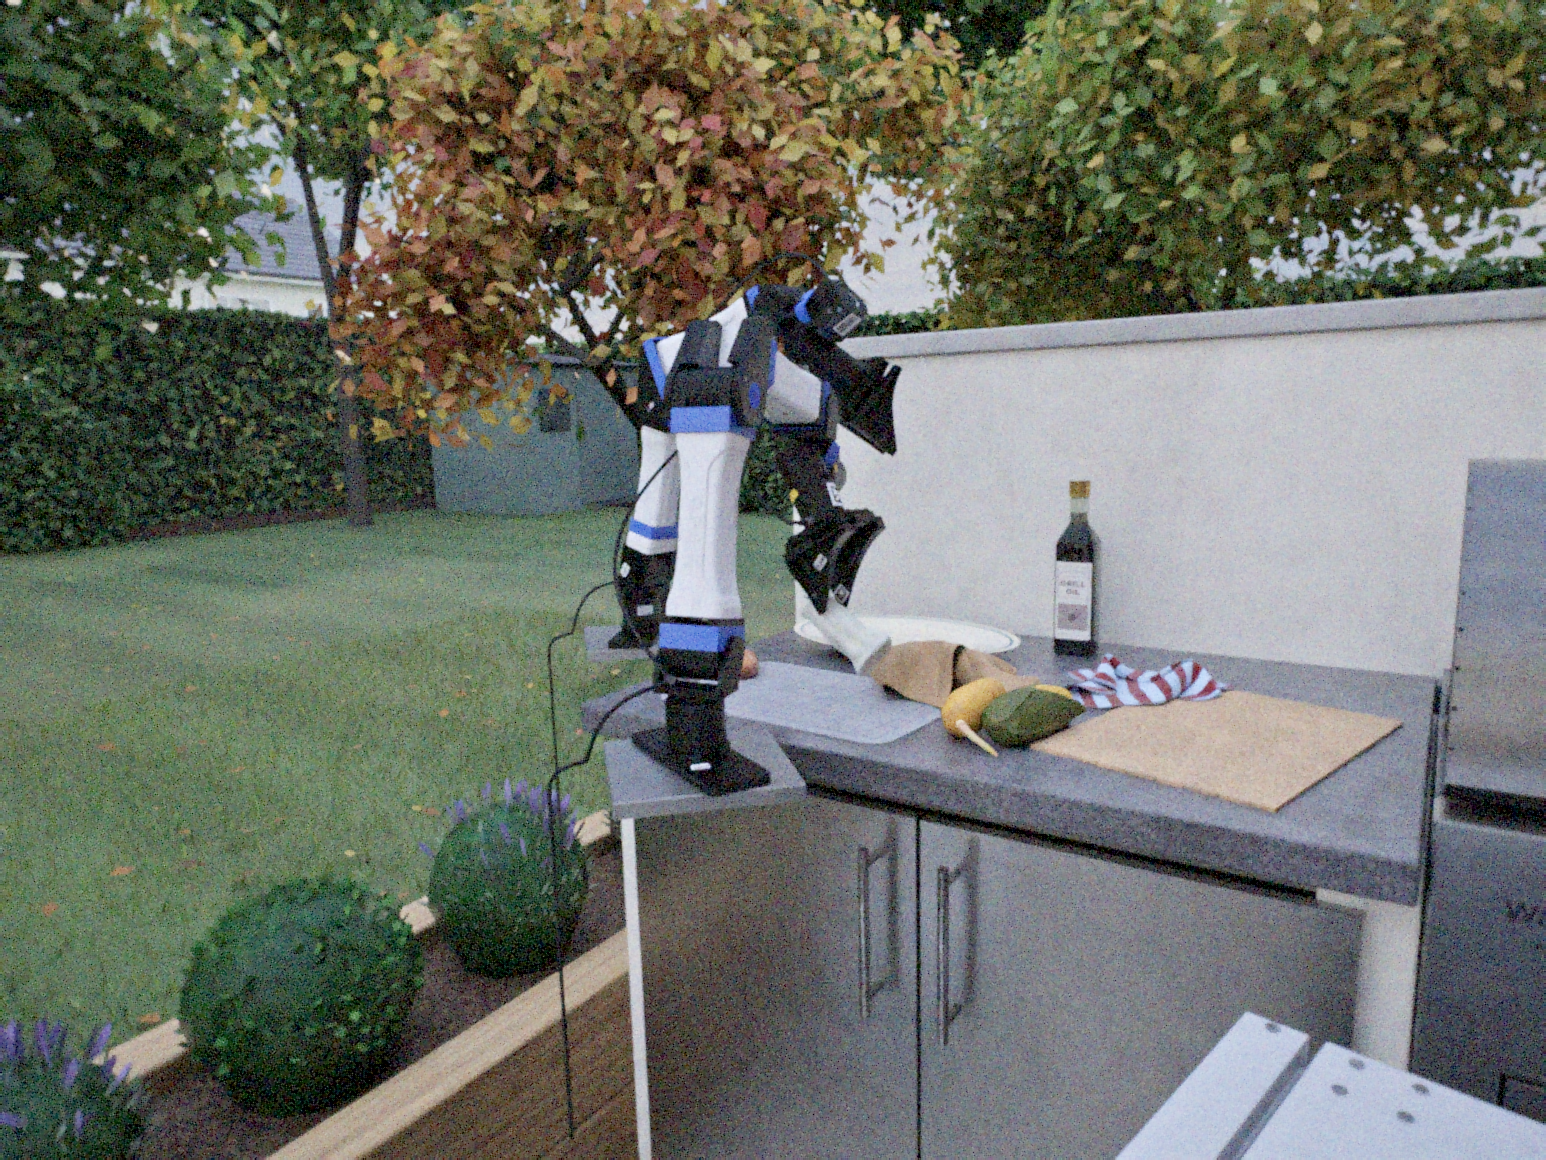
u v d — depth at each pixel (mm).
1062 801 976
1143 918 973
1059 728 1151
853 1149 1219
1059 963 1030
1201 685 1286
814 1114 1246
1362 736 1107
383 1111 1298
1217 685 1291
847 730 1184
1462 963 824
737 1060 1306
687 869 1304
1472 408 1283
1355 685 1316
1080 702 1164
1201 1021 957
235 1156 1289
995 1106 1098
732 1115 1326
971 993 1094
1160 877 958
